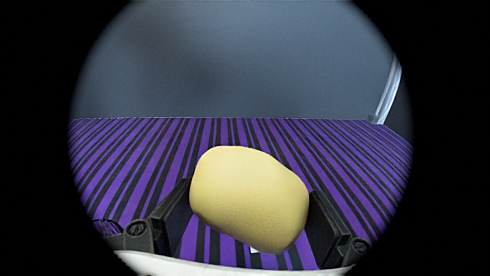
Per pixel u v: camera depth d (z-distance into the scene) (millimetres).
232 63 486
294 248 209
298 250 206
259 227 76
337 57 505
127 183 288
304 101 583
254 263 190
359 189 309
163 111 545
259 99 560
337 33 461
